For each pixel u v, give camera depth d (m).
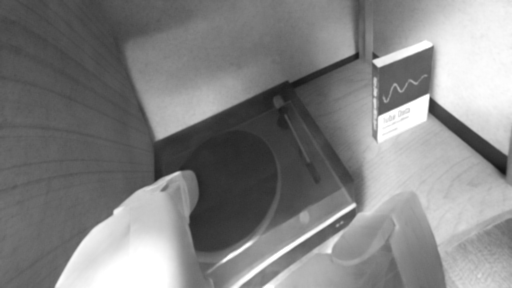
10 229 0.320
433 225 0.664
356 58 1.280
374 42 1.234
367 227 0.100
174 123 1.021
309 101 1.044
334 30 1.187
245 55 1.054
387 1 1.091
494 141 0.818
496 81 0.761
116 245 0.084
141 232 0.086
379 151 0.833
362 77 1.106
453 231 0.657
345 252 0.092
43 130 0.369
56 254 0.370
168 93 0.978
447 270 0.715
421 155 0.800
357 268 0.084
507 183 0.732
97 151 0.495
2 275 0.317
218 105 1.072
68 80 0.455
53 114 0.394
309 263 0.093
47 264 0.359
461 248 0.743
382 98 0.798
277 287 0.089
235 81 1.070
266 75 1.118
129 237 0.086
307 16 1.113
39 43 0.402
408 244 0.101
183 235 0.086
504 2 0.693
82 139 0.453
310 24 1.130
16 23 0.370
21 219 0.330
